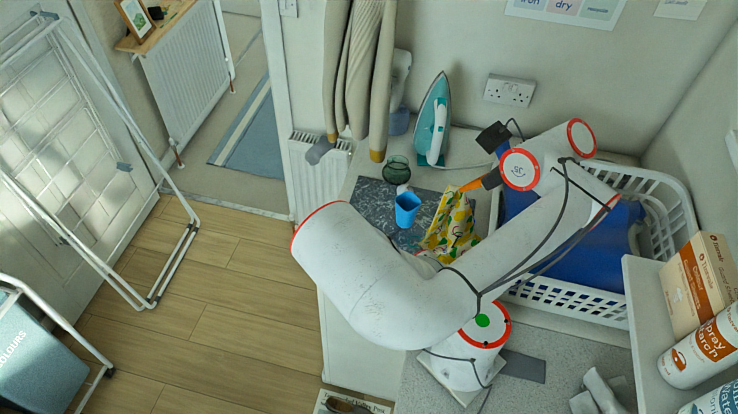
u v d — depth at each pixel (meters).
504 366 1.104
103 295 2.173
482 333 0.917
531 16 1.312
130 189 2.288
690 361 0.644
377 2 1.202
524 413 1.042
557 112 1.526
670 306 0.766
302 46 1.582
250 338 2.062
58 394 1.668
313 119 1.825
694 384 0.668
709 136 1.195
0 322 1.355
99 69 1.765
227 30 3.632
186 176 2.657
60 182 1.830
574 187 0.749
